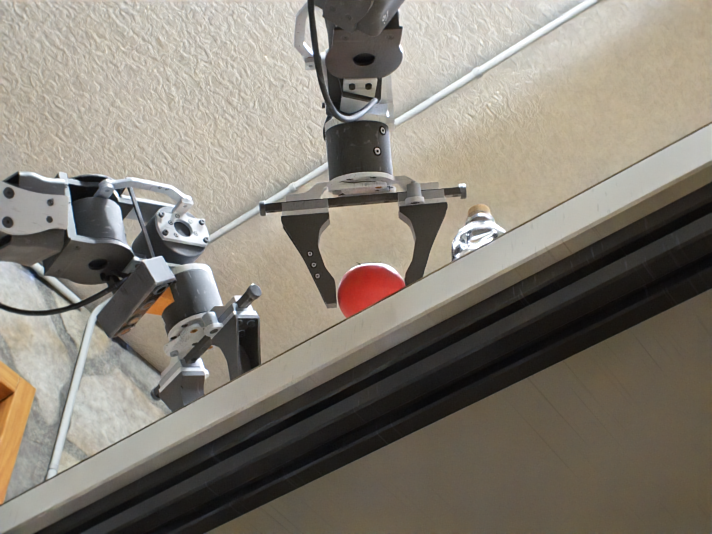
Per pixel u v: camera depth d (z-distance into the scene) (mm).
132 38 2407
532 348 693
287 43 2408
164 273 1112
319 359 753
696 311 714
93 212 1130
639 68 2431
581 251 684
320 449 751
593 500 819
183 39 2406
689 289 657
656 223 661
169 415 819
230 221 2682
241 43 2410
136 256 1148
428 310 718
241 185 2622
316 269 1088
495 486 812
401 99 2483
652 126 2514
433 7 2355
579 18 2365
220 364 2951
